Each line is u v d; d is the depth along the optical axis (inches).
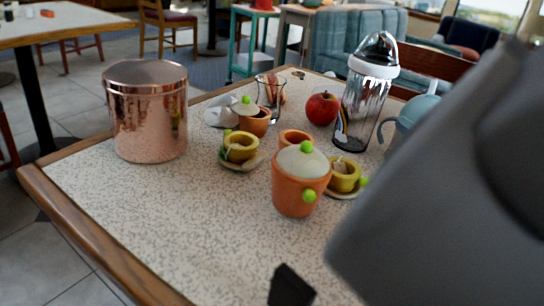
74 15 46.75
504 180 3.84
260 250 12.38
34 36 35.18
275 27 215.49
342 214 14.91
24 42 34.42
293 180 12.55
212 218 13.52
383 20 84.20
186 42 148.43
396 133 23.78
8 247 39.60
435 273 4.08
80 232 11.68
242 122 19.30
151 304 9.73
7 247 39.55
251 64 90.38
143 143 15.26
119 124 14.81
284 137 18.03
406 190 4.11
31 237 42.07
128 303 36.72
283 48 96.27
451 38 132.39
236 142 17.59
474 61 114.79
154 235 12.24
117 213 12.93
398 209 4.18
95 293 36.94
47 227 44.29
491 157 3.83
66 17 45.01
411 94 39.85
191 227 12.91
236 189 15.44
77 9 51.48
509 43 4.55
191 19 112.52
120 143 15.52
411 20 191.12
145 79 14.40
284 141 17.19
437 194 3.96
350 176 15.37
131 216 12.91
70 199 13.26
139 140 15.13
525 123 3.44
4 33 34.78
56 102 79.15
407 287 4.34
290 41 181.62
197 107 22.93
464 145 3.86
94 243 11.36
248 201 14.80
